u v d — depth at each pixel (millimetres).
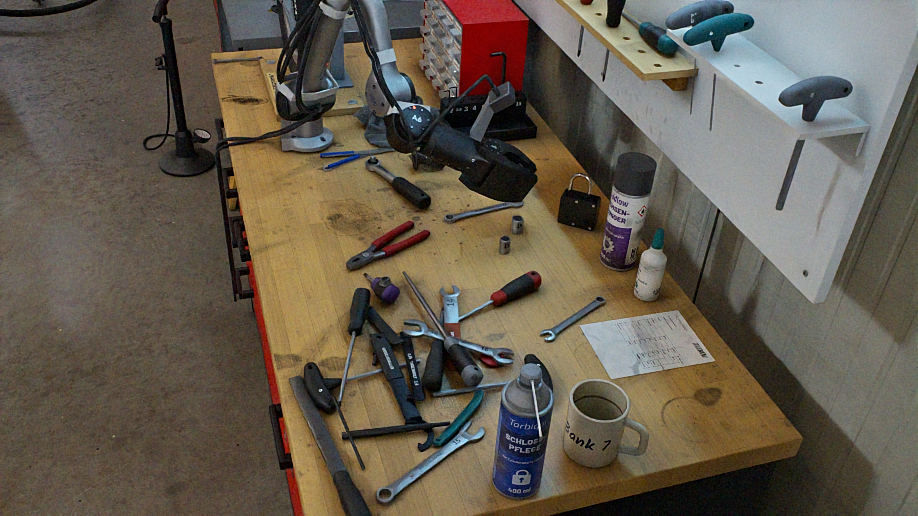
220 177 1839
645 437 1119
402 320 1385
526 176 1540
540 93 2360
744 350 1600
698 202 1679
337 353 1315
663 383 1300
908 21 921
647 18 1433
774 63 1125
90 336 2530
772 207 1186
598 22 1441
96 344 2504
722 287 1640
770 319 1511
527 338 1366
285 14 2020
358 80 2089
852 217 1056
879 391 1281
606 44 1386
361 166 1764
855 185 1030
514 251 1553
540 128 1939
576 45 1705
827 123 992
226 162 3361
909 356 1214
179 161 3290
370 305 1400
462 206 1664
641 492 1178
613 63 1569
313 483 1116
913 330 1200
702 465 1186
